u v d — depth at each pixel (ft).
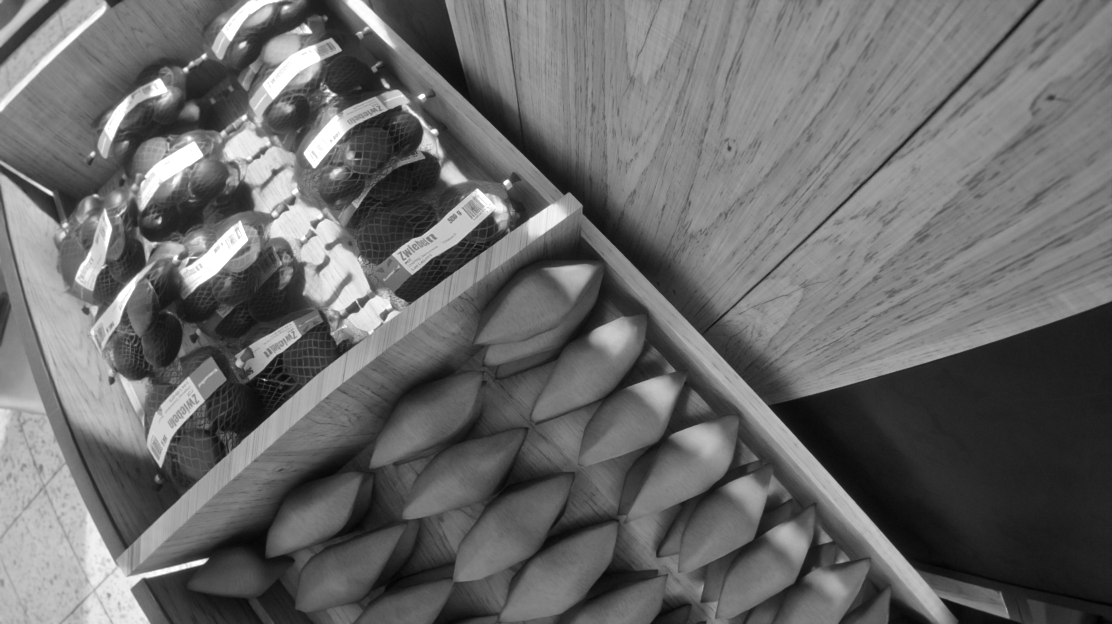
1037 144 0.544
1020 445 0.914
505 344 1.704
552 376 1.671
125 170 2.108
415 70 1.989
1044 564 1.042
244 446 1.243
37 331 1.415
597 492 1.875
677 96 1.165
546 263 1.609
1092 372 0.655
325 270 2.103
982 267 0.759
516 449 1.655
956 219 0.749
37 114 1.679
